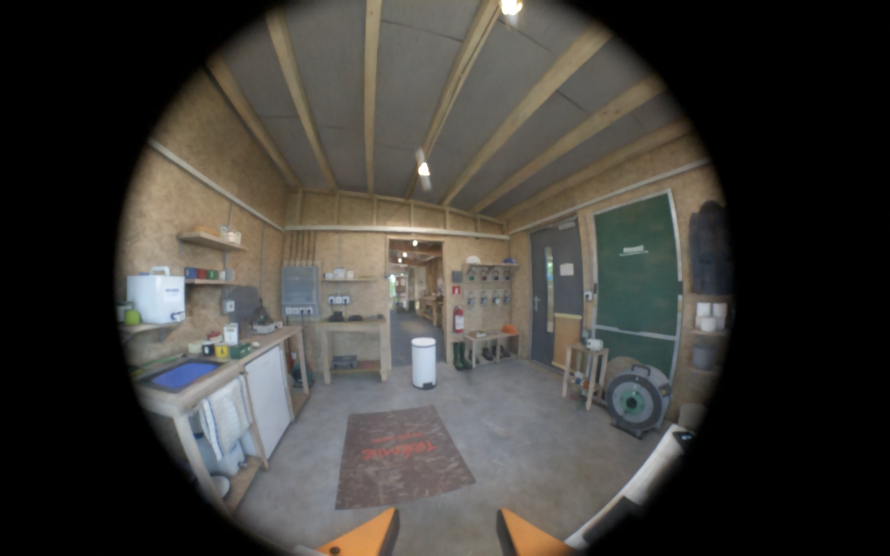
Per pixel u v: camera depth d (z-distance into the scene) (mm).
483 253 3248
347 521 627
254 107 1126
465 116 1369
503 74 931
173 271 756
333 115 1377
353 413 1673
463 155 1918
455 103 1258
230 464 635
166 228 679
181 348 776
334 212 2652
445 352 3086
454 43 777
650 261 1206
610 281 1599
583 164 1641
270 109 1185
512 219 3269
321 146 1766
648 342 1159
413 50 833
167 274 572
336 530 562
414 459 1136
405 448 1248
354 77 1024
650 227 1193
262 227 1872
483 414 1654
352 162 2133
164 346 647
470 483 906
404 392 2139
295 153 1864
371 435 1379
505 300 3246
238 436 635
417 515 702
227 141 1071
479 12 550
